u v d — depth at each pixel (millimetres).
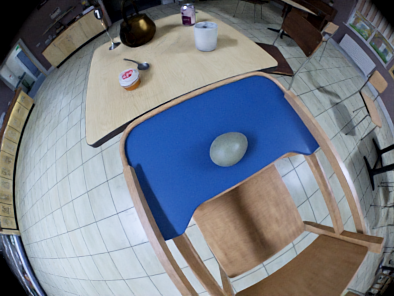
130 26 329
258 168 274
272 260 821
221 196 456
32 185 976
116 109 343
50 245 751
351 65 1643
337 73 1436
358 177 959
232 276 370
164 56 400
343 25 1091
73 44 1621
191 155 284
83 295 587
